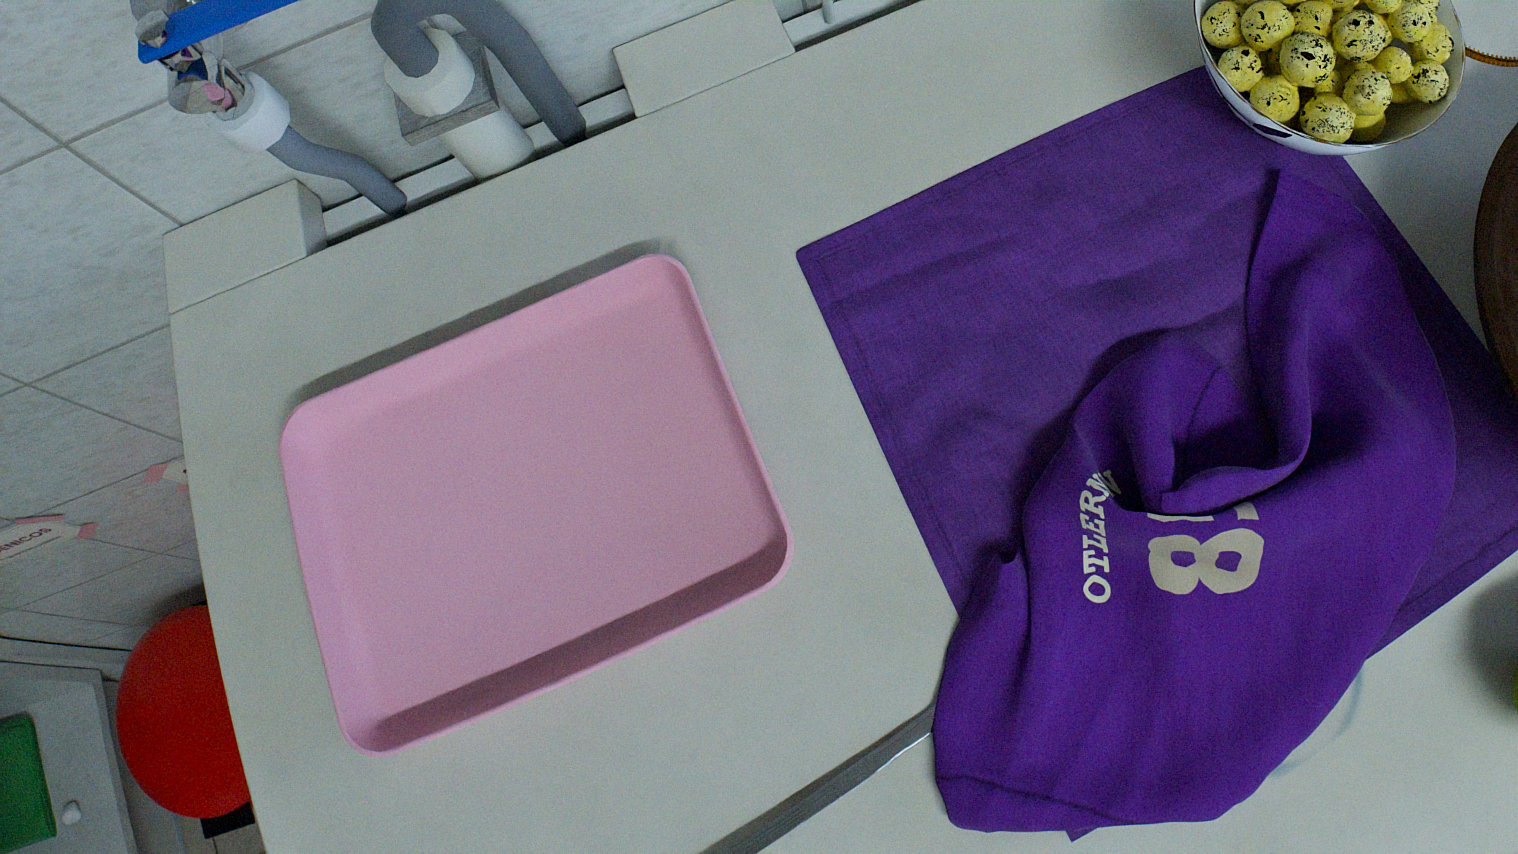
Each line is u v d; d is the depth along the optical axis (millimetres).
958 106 551
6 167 391
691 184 518
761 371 462
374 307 468
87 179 426
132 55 392
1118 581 401
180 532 768
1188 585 394
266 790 334
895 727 375
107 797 793
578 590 397
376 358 453
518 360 455
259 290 468
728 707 376
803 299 484
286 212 494
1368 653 383
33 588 711
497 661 377
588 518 416
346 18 447
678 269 466
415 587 391
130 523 709
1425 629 400
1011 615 388
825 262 495
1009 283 492
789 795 357
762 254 497
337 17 444
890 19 583
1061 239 506
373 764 347
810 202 514
